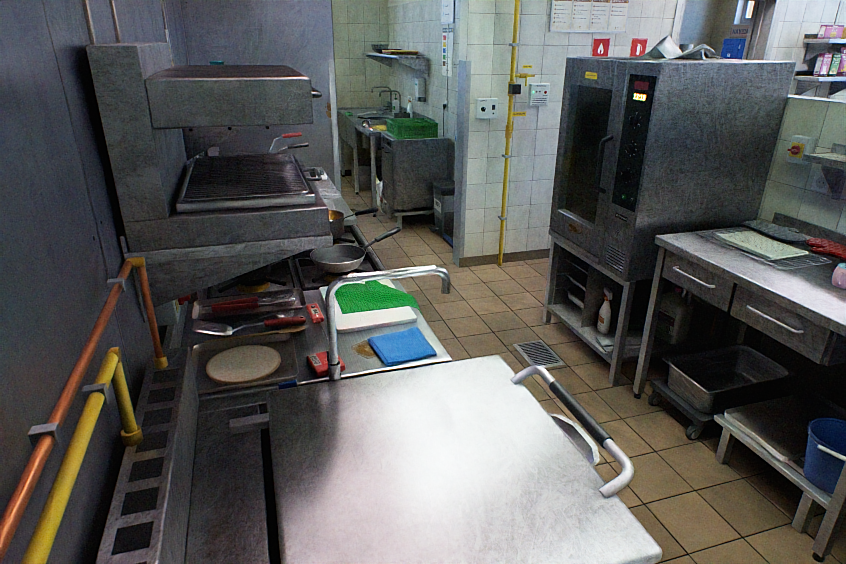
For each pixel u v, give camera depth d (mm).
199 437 1276
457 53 5029
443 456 1169
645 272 2851
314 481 1098
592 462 1207
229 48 3555
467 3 3900
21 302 701
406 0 6315
